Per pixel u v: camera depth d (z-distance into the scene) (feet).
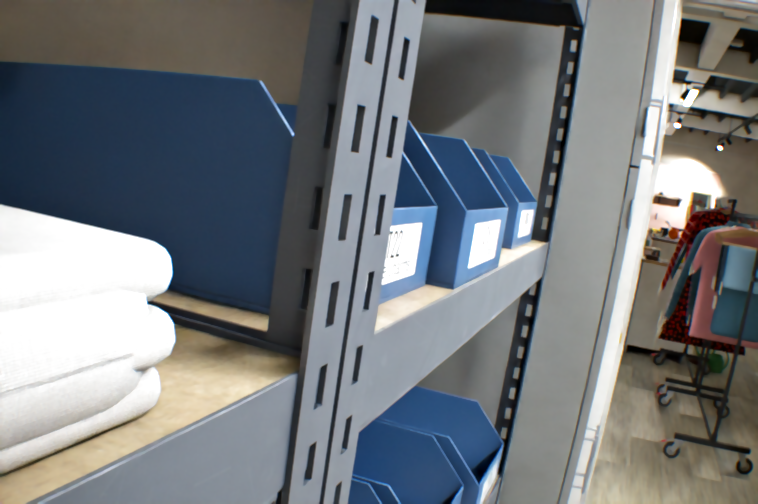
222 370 0.962
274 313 1.106
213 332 1.138
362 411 1.276
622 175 3.922
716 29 15.491
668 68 6.554
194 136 1.333
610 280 4.005
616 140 3.914
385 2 0.973
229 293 1.338
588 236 4.022
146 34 2.707
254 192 1.299
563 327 4.121
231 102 1.299
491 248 2.297
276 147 1.275
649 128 6.644
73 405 0.600
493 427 3.962
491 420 4.325
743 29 17.408
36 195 1.495
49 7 2.198
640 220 6.762
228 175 1.315
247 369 0.984
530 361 4.208
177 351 1.010
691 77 22.788
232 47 3.306
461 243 1.873
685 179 42.177
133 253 0.680
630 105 3.866
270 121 1.274
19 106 1.493
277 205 1.285
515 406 4.054
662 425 14.675
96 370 0.612
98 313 0.616
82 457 0.636
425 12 3.989
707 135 41.556
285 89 3.884
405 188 1.872
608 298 4.019
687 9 14.507
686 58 20.468
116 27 2.535
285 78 3.857
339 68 1.031
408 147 1.896
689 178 42.083
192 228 1.353
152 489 0.678
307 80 1.050
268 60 3.646
